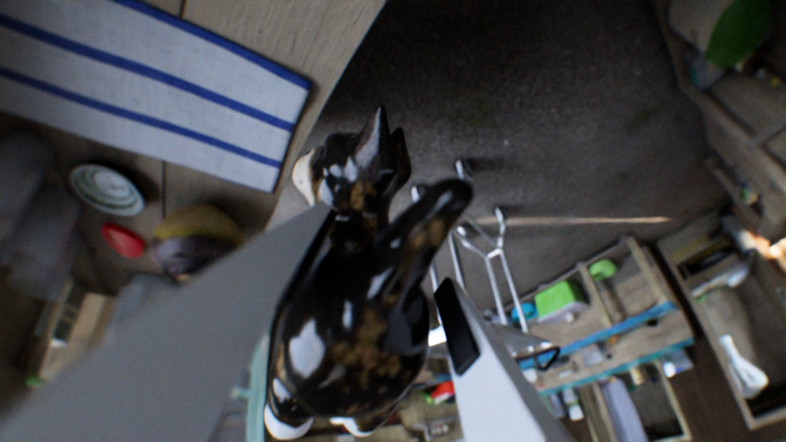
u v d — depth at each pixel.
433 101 1.203
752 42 0.789
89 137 0.221
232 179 0.332
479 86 1.187
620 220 2.482
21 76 0.146
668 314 2.614
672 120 1.559
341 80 1.033
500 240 1.874
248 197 0.369
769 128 0.943
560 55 1.126
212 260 0.306
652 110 1.468
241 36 0.213
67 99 0.183
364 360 0.051
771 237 1.396
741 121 1.112
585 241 2.673
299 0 0.206
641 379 2.656
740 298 4.189
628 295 2.974
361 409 0.058
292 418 0.058
